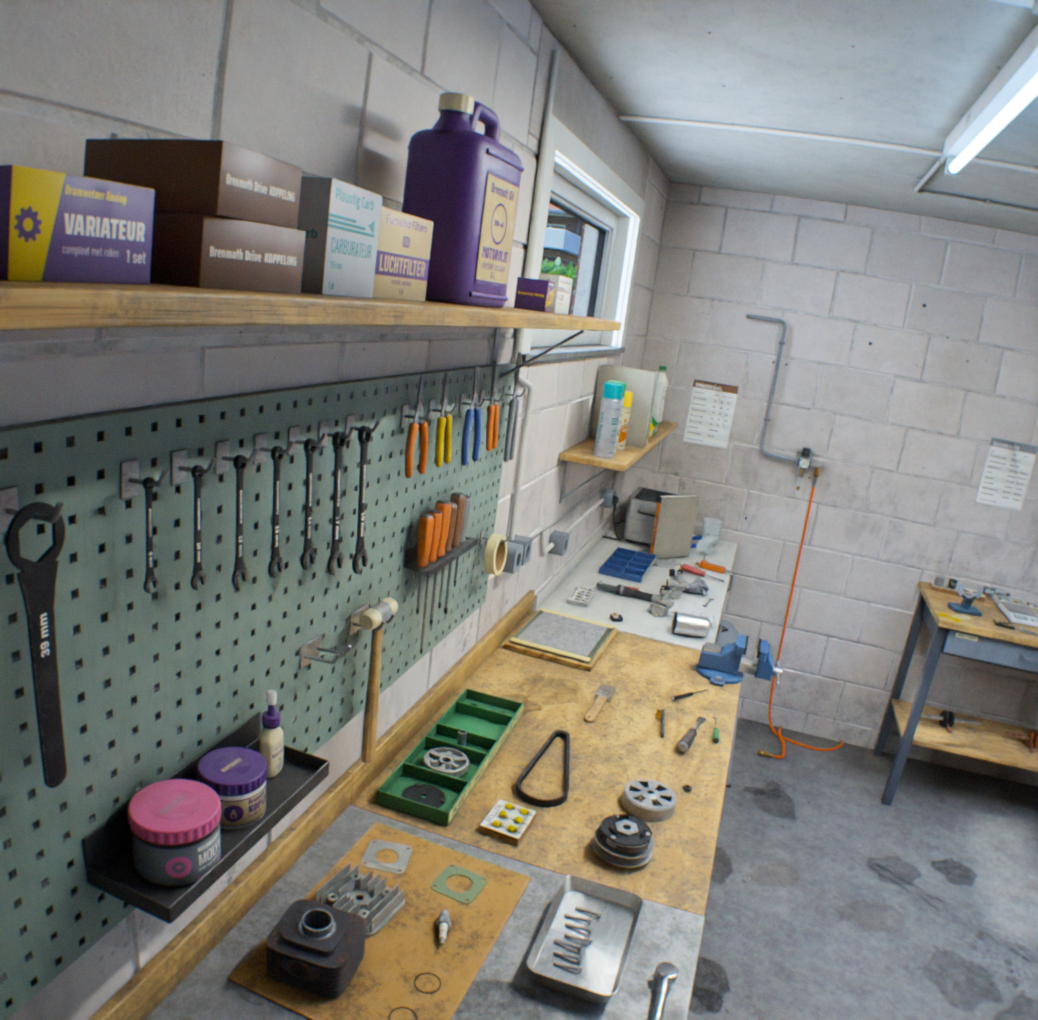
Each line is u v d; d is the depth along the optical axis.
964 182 2.475
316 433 1.124
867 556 3.654
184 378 0.871
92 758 0.810
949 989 2.319
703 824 1.586
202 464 0.899
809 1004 2.245
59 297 0.394
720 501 3.816
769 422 3.660
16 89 0.577
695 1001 2.230
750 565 3.839
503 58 1.502
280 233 0.664
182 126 0.771
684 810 1.627
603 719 1.964
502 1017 1.075
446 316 0.880
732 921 2.584
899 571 3.620
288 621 1.155
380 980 1.107
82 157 0.665
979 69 1.459
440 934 1.194
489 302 1.185
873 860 2.973
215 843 0.872
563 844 1.477
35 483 0.676
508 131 1.612
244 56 0.829
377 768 1.603
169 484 0.852
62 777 0.717
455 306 0.971
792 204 3.407
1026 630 3.061
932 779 3.612
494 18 1.418
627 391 2.850
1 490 0.639
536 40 1.643
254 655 1.086
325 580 1.238
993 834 3.197
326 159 1.031
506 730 1.803
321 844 1.386
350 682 1.398
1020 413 3.296
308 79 0.949
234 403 0.932
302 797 1.041
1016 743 3.355
